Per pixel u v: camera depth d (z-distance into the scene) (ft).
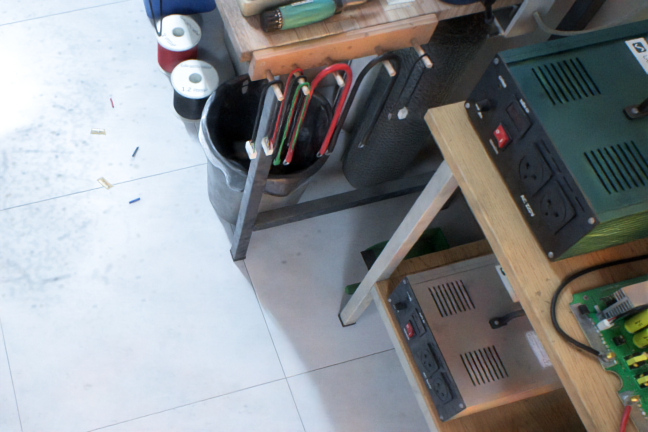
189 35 5.833
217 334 5.121
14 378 4.964
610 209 2.498
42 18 6.319
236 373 5.003
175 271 5.321
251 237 5.449
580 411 2.605
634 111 2.667
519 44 4.570
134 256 5.367
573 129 2.653
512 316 3.835
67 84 6.023
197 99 5.635
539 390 3.929
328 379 4.996
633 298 2.565
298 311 5.204
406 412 4.907
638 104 2.689
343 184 5.657
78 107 5.927
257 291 5.265
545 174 2.670
